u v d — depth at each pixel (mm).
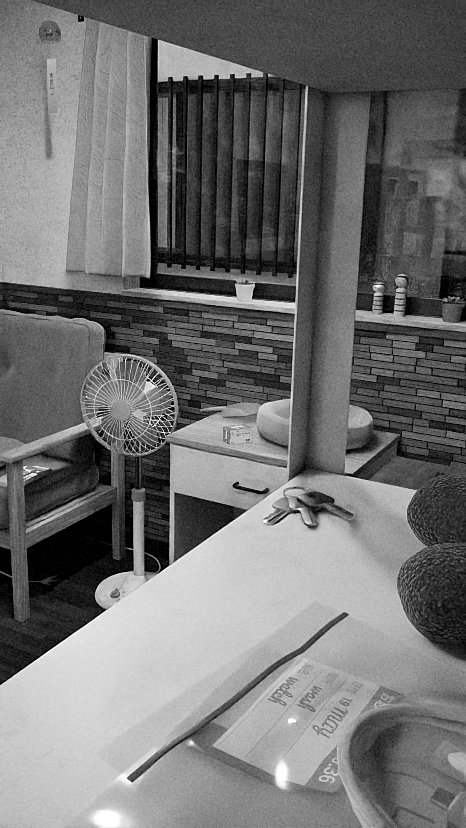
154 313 2817
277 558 494
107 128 2524
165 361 2839
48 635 2506
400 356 2417
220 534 526
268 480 2241
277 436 2275
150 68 2534
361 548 511
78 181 2643
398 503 587
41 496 2636
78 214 2674
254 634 409
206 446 2316
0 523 2506
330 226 605
